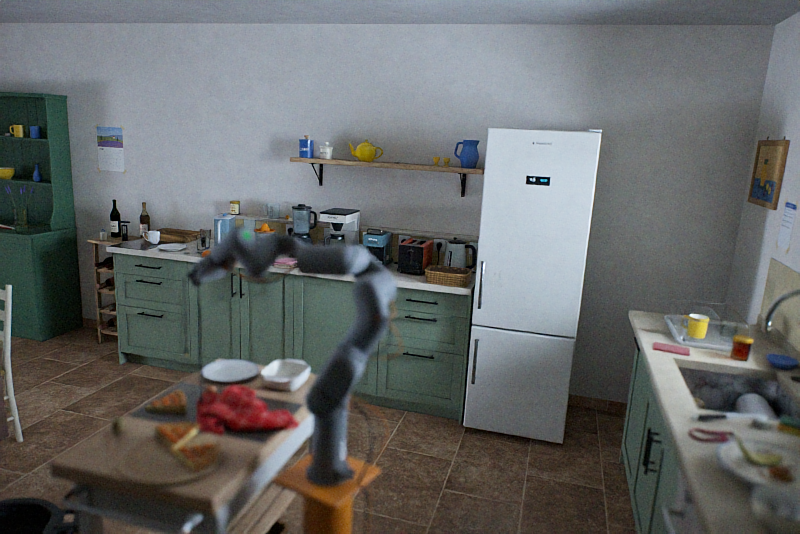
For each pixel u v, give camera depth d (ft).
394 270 12.664
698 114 11.608
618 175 12.231
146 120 15.009
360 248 5.321
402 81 13.051
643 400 9.259
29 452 10.441
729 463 5.313
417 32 12.751
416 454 11.042
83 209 16.102
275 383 6.766
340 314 12.532
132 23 14.565
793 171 9.305
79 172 15.891
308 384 7.005
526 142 10.472
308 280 12.547
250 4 11.593
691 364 8.219
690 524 5.593
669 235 12.197
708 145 11.669
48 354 14.777
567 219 10.547
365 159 13.106
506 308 11.178
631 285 12.602
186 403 6.364
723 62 11.315
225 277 13.121
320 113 13.715
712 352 8.562
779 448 5.586
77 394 12.724
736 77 11.307
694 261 12.167
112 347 15.448
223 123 14.440
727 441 5.662
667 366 7.919
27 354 14.708
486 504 9.643
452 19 12.022
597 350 13.077
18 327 15.594
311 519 5.379
